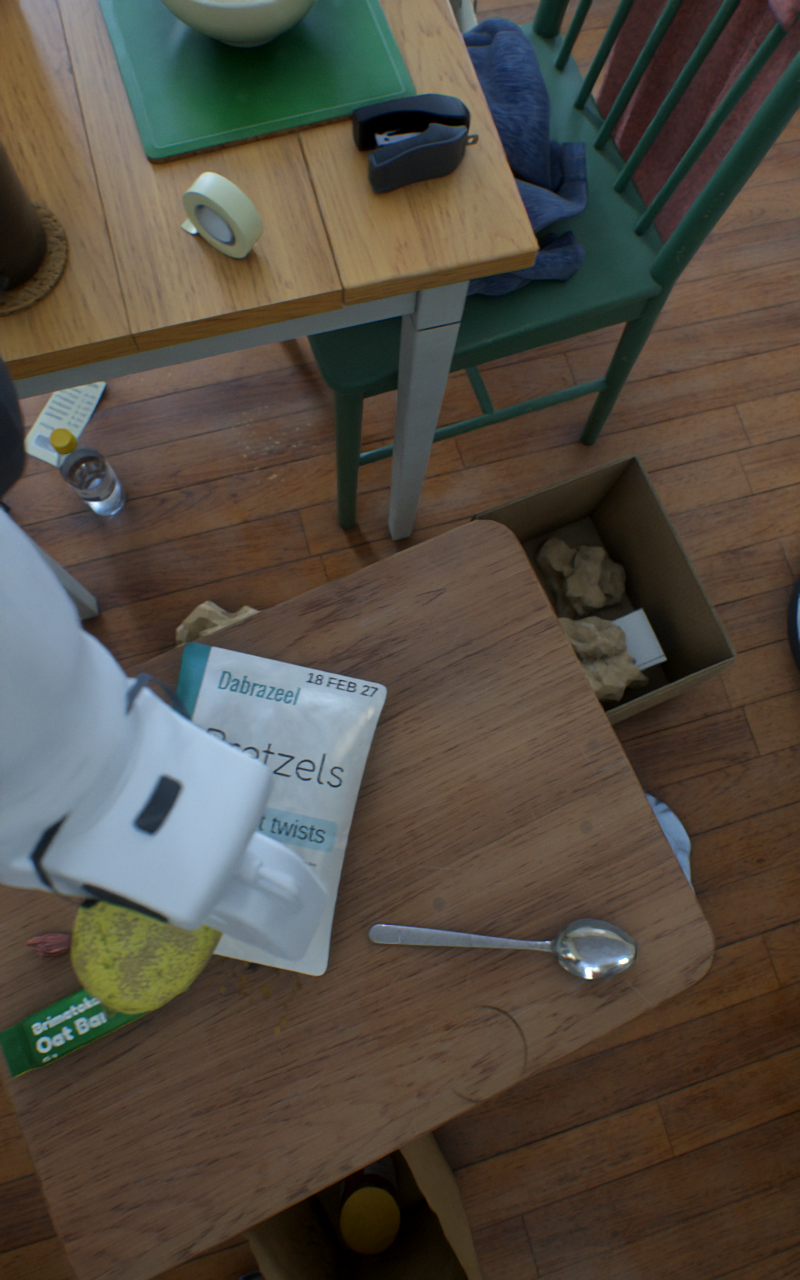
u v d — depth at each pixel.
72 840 0.284
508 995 0.576
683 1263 1.139
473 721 0.616
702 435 1.420
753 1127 1.185
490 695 0.621
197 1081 0.550
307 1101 0.552
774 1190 1.169
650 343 1.452
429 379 0.842
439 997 0.573
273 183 0.614
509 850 0.598
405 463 1.038
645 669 1.228
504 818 0.602
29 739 0.241
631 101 1.024
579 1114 1.172
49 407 1.343
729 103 0.787
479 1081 0.563
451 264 0.610
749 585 1.367
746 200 1.535
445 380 0.854
